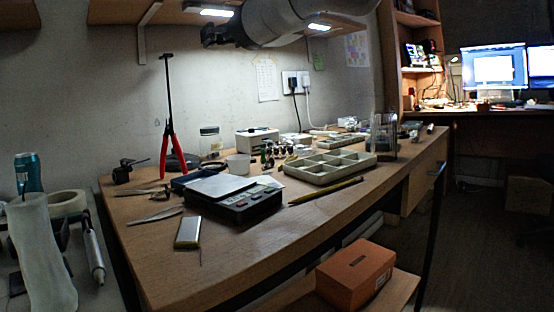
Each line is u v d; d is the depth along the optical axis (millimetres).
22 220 186
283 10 294
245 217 344
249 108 954
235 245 293
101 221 689
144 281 235
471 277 860
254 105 966
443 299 825
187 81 823
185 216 387
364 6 235
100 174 688
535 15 1102
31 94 582
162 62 777
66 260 297
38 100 592
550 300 482
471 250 1037
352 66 1331
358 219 400
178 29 799
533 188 1036
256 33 367
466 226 1265
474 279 838
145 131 756
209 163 675
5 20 464
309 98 1133
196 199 416
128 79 724
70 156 643
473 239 1116
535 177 1028
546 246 734
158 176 626
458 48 1798
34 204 193
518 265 751
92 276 258
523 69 1110
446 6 1824
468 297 761
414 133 619
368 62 1436
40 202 201
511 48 1178
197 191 416
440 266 1035
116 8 572
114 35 696
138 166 747
